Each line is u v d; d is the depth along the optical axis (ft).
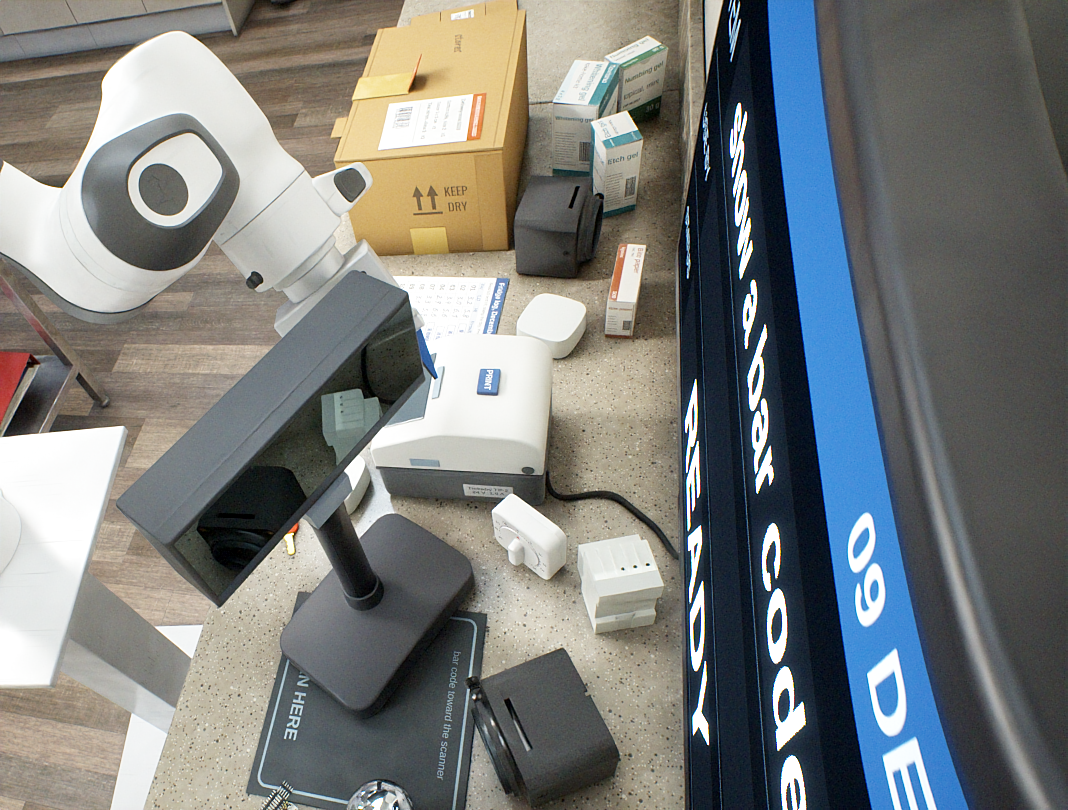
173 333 8.036
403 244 3.335
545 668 1.940
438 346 2.491
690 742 0.974
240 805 2.229
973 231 0.423
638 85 3.323
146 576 6.386
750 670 0.668
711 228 1.042
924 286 0.411
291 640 2.345
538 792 1.862
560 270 3.022
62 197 1.629
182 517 1.416
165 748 2.381
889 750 0.378
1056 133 0.765
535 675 1.936
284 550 2.677
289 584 2.596
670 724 2.072
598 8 4.098
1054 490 0.340
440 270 3.277
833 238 0.506
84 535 2.880
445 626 2.371
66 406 7.801
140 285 1.675
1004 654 0.310
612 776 2.036
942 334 0.393
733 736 0.715
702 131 1.212
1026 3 0.869
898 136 0.474
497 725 1.907
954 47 0.503
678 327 1.394
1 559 2.866
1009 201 0.428
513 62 3.117
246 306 7.996
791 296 0.603
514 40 3.206
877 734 0.391
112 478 3.035
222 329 7.886
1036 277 0.399
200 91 1.645
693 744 0.942
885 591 0.388
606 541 2.180
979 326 0.390
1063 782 0.288
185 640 5.910
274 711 2.353
